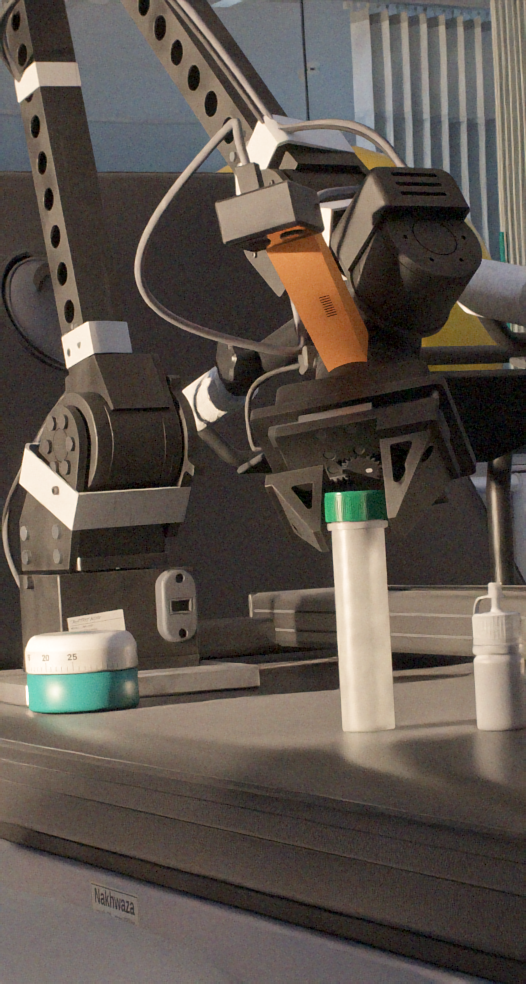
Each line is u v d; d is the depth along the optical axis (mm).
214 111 1489
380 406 1278
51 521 1618
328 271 1276
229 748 1218
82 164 1659
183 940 1213
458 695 1469
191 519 2165
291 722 1340
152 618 1619
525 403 1693
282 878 1106
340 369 1307
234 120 1255
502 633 1209
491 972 951
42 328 2282
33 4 1681
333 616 1770
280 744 1206
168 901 1228
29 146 1678
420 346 1346
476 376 1595
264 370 1654
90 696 1471
